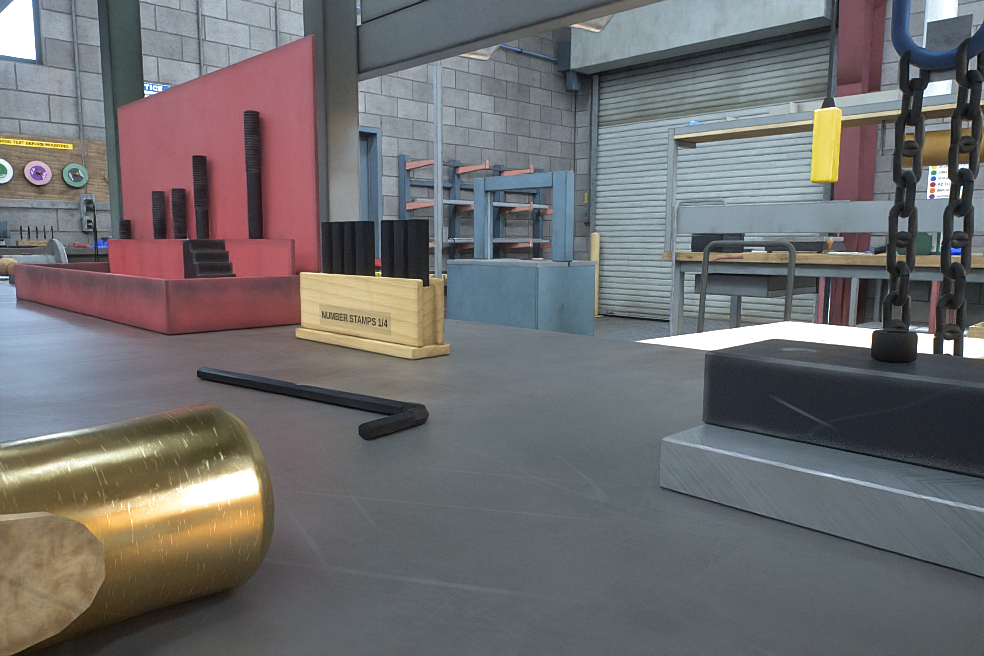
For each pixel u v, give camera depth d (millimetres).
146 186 748
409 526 154
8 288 890
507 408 262
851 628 114
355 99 937
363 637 111
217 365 350
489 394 286
